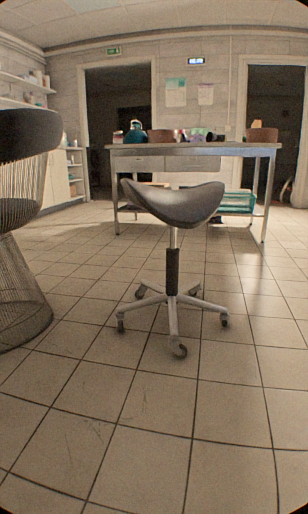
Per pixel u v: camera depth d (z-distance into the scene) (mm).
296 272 1540
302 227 2589
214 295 1295
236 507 441
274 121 6851
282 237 2249
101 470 531
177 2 2519
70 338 989
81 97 3774
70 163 3989
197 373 816
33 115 624
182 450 577
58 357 889
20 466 523
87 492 481
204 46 3183
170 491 486
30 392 739
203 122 3553
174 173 3900
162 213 759
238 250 1935
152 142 2059
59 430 625
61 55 3606
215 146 1899
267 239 2195
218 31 3047
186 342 962
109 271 1594
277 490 464
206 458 555
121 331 1004
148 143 2113
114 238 2278
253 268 1610
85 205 4033
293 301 1221
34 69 3504
